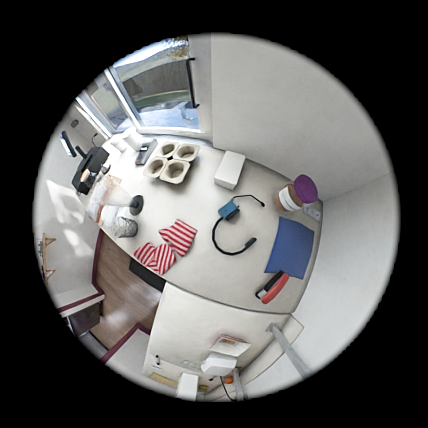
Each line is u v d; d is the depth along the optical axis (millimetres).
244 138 326
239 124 273
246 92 154
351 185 197
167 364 193
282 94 119
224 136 351
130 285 1106
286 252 342
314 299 236
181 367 195
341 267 190
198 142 441
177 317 289
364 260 105
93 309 658
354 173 154
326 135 144
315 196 232
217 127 316
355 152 104
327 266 258
